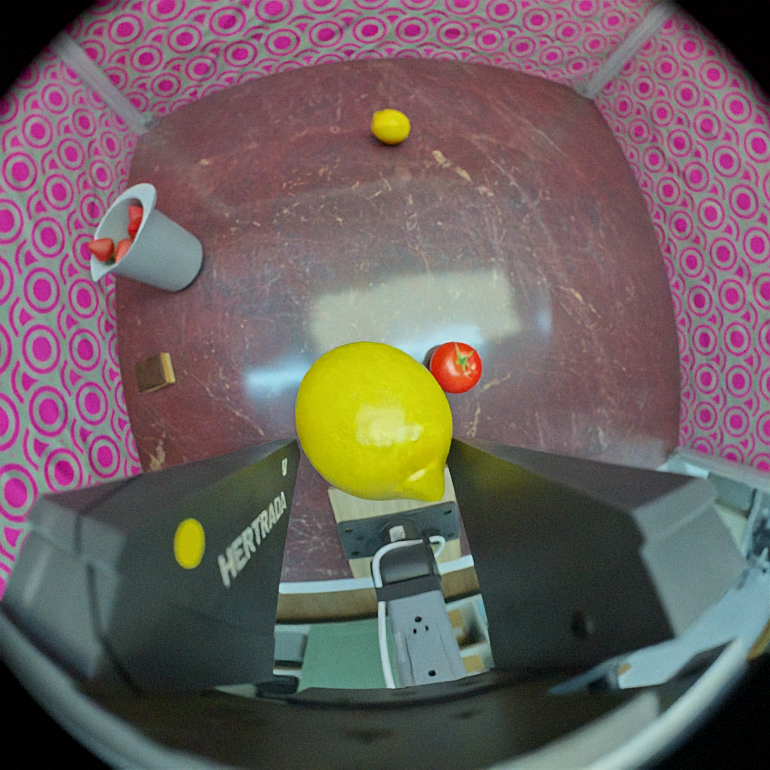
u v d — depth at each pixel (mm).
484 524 71
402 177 381
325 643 997
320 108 360
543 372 415
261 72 329
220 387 385
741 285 230
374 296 392
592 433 430
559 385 419
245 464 61
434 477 87
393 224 386
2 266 107
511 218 396
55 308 218
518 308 406
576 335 416
